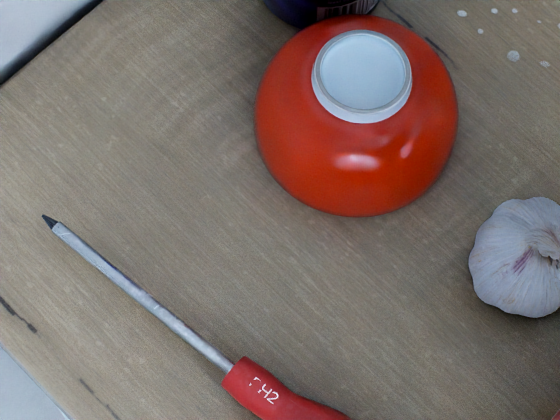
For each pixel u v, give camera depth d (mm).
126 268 582
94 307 576
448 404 563
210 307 577
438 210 593
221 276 581
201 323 574
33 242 586
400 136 558
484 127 608
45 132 604
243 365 545
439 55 620
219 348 570
